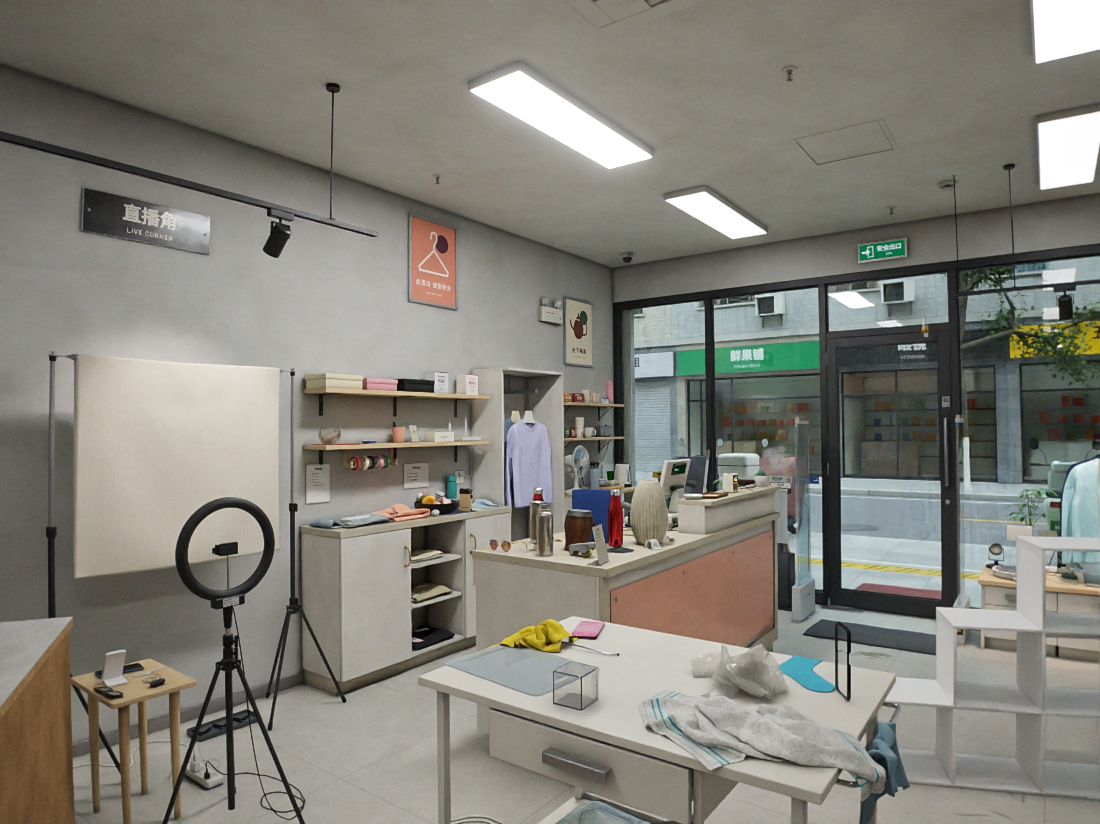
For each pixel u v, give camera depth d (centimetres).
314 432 399.7
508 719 156.2
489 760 297.2
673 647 196.7
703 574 347.8
